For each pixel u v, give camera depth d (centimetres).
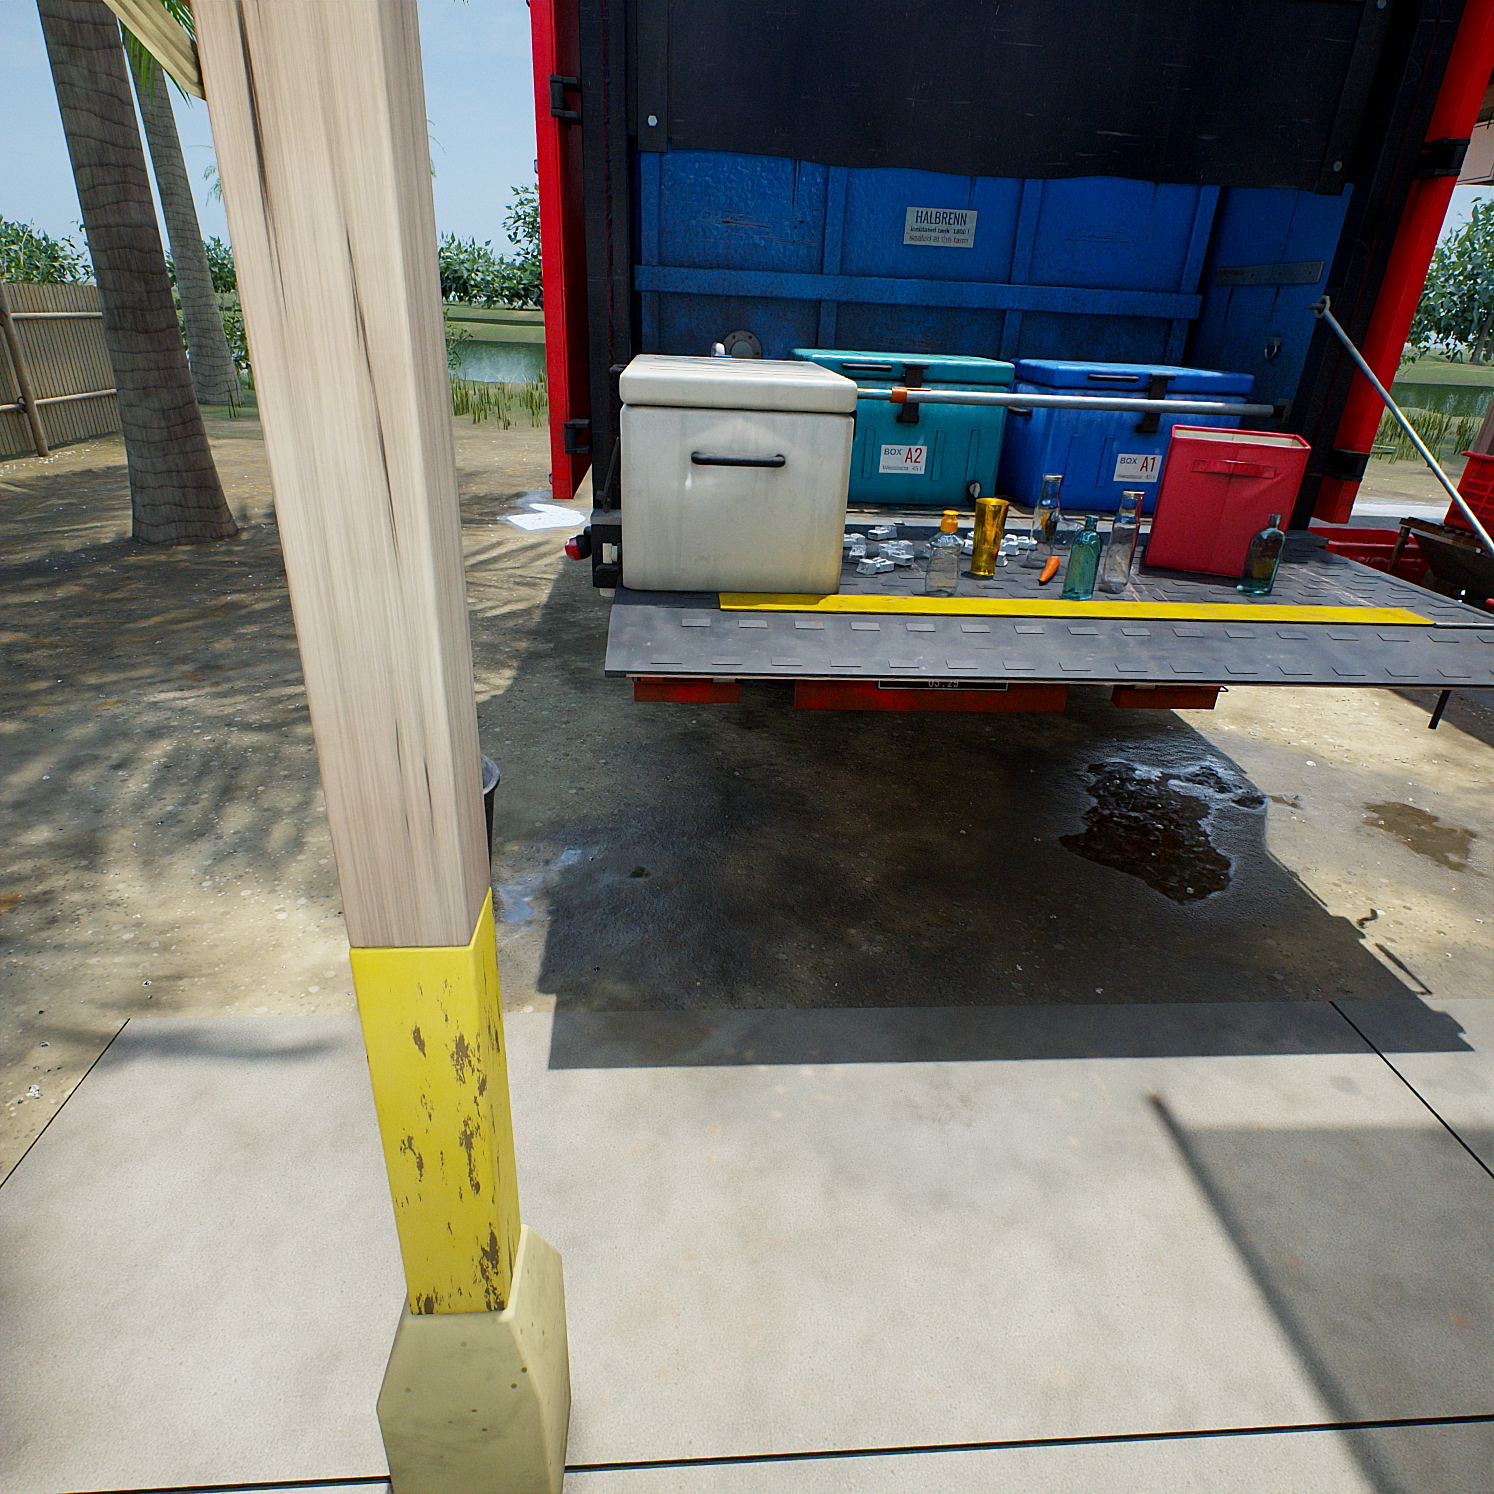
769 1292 129.4
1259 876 233.7
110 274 426.8
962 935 205.9
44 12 383.9
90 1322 121.5
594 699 317.1
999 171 223.0
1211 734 313.9
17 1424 110.4
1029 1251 136.9
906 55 212.1
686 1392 117.0
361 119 47.6
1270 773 288.3
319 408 53.3
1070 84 216.3
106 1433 110.0
